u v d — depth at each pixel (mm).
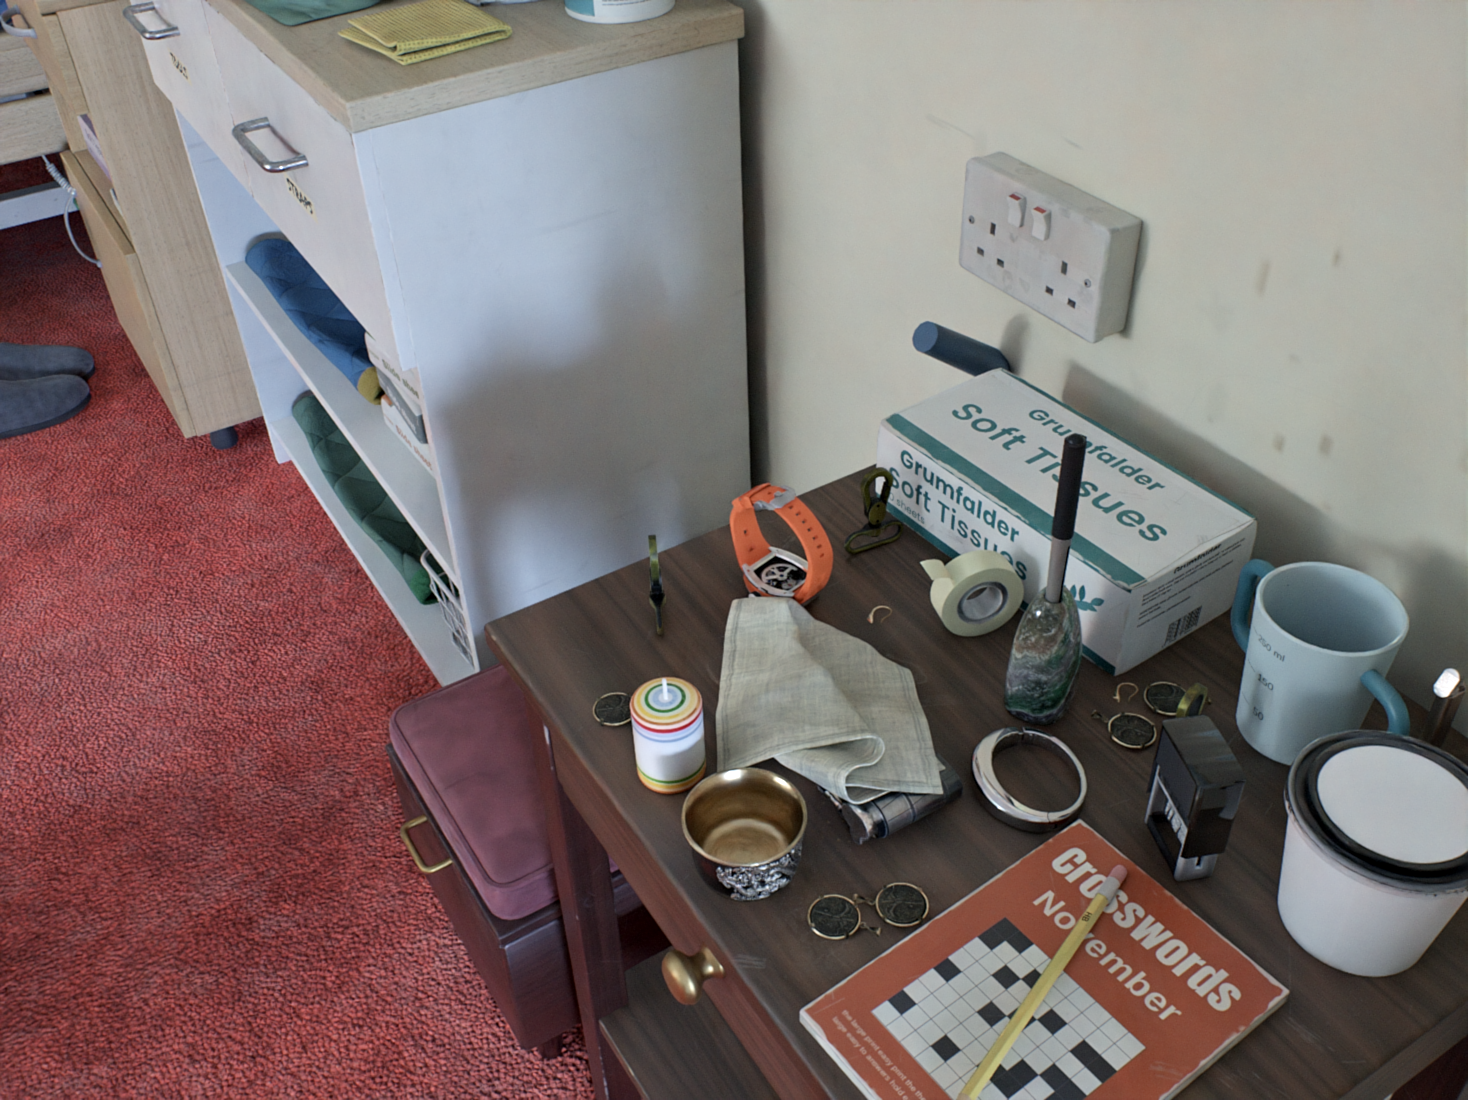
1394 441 797
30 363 2329
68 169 2211
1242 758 788
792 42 1178
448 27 1135
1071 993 663
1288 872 679
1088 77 900
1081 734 806
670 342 1341
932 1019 654
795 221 1278
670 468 1429
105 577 1958
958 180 1053
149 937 1474
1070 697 809
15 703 1763
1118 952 680
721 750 799
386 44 1106
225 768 1662
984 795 757
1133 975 669
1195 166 851
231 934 1473
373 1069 1343
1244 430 894
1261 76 786
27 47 2206
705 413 1415
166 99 1862
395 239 1129
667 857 747
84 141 2240
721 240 1310
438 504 1486
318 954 1450
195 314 2039
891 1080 631
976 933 691
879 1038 648
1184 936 686
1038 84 942
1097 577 817
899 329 1195
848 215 1199
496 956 1206
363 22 1150
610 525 1426
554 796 968
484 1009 1391
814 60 1160
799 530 861
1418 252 741
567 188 1191
